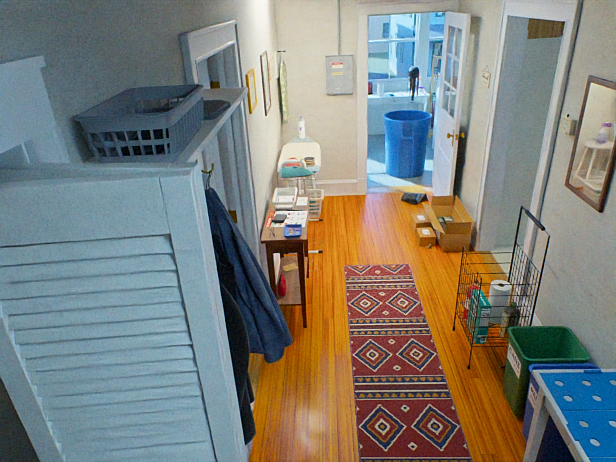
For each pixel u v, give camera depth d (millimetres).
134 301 745
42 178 722
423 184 5958
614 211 2270
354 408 2796
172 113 851
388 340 3317
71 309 741
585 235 2533
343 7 4829
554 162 2854
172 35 1514
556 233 2855
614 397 1822
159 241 706
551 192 2904
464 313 3223
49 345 780
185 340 788
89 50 975
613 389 1858
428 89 7803
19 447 1152
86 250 702
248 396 1713
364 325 3481
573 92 2613
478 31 4180
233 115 2625
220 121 1203
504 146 3911
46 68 822
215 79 2539
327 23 4904
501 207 4273
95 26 1003
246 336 1578
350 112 5322
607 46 2288
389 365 3094
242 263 1825
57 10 861
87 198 655
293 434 2652
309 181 5720
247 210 2894
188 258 710
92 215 668
